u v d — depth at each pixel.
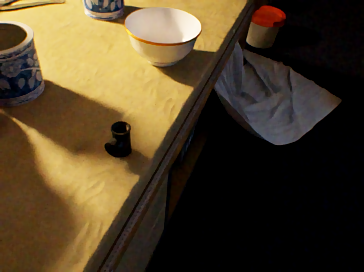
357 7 3.657
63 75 0.948
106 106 0.865
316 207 1.673
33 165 0.707
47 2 1.262
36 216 0.622
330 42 2.996
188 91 0.942
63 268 0.556
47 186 0.672
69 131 0.789
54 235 0.598
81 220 0.623
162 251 1.438
